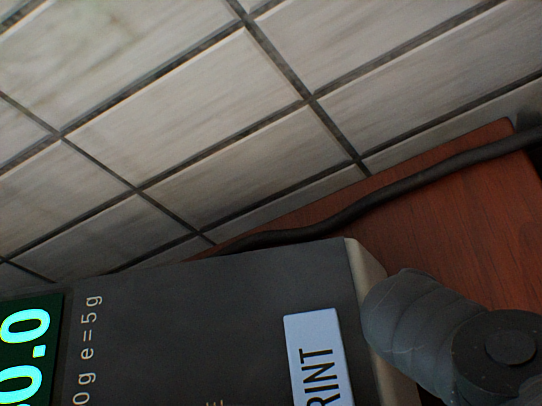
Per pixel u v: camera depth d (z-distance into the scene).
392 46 0.229
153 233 0.317
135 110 0.243
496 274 0.208
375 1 0.211
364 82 0.243
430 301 0.091
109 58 0.220
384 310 0.094
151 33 0.213
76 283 0.201
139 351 0.182
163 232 0.317
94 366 0.181
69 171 0.269
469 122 0.269
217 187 0.290
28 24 0.205
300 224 0.270
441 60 0.237
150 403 0.171
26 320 0.193
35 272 0.337
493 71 0.245
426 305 0.090
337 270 0.188
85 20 0.206
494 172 0.228
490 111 0.265
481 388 0.075
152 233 0.316
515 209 0.216
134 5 0.203
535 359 0.076
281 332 0.178
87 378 0.179
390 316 0.093
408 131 0.270
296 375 0.165
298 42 0.223
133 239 0.319
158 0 0.202
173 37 0.215
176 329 0.184
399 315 0.092
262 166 0.280
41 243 0.314
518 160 0.224
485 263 0.212
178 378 0.174
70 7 0.201
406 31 0.224
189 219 0.309
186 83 0.234
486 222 0.219
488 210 0.221
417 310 0.090
